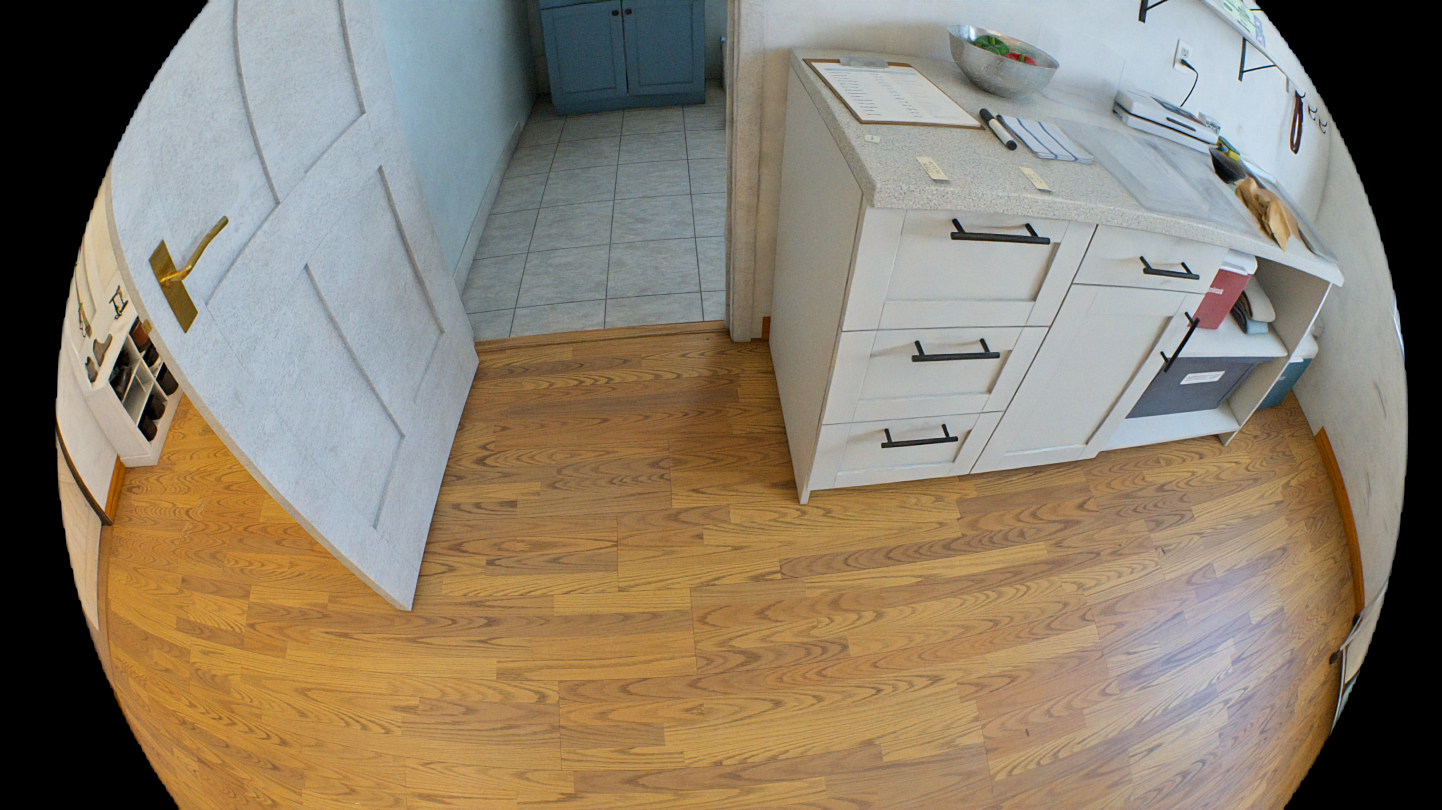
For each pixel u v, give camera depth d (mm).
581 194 2298
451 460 1526
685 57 2569
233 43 439
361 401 1100
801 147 1097
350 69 843
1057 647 1229
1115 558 1363
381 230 1121
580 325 1832
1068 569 1352
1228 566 1315
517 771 1059
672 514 1450
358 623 1227
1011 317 969
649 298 1907
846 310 927
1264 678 1061
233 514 1371
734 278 1605
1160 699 1107
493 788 1028
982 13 998
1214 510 1436
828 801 1044
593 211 2218
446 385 1504
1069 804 981
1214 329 1209
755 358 1756
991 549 1394
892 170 741
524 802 1017
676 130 2653
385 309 1180
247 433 710
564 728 1128
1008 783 1038
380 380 1157
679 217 2187
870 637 1267
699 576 1355
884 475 1361
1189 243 827
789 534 1422
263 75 565
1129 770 1004
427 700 1134
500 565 1352
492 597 1302
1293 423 1661
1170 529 1407
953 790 1042
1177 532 1399
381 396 1164
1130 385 1177
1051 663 1205
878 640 1263
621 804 1033
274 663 1120
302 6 587
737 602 1318
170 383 1544
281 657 1135
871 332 973
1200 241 791
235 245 644
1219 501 1455
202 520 1342
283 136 689
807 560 1382
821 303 1080
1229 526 1398
